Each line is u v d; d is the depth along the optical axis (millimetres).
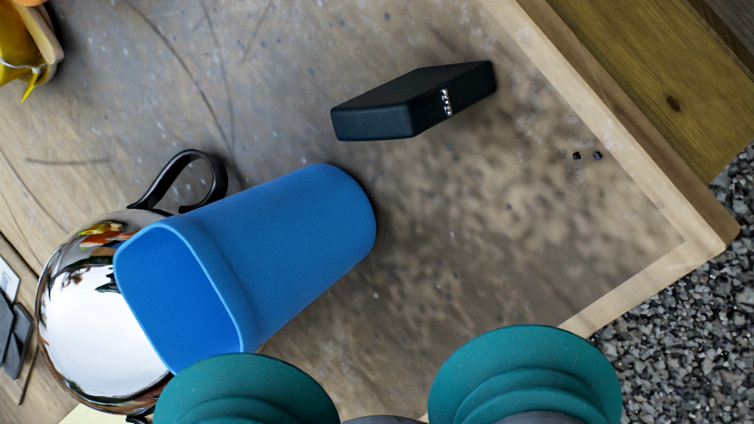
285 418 145
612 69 351
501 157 351
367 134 310
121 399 421
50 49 487
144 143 496
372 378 453
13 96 564
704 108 370
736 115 381
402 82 334
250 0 403
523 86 332
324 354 470
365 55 374
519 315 377
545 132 334
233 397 145
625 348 1307
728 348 1207
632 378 1324
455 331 404
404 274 410
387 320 429
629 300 340
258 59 414
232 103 437
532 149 341
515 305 376
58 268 421
